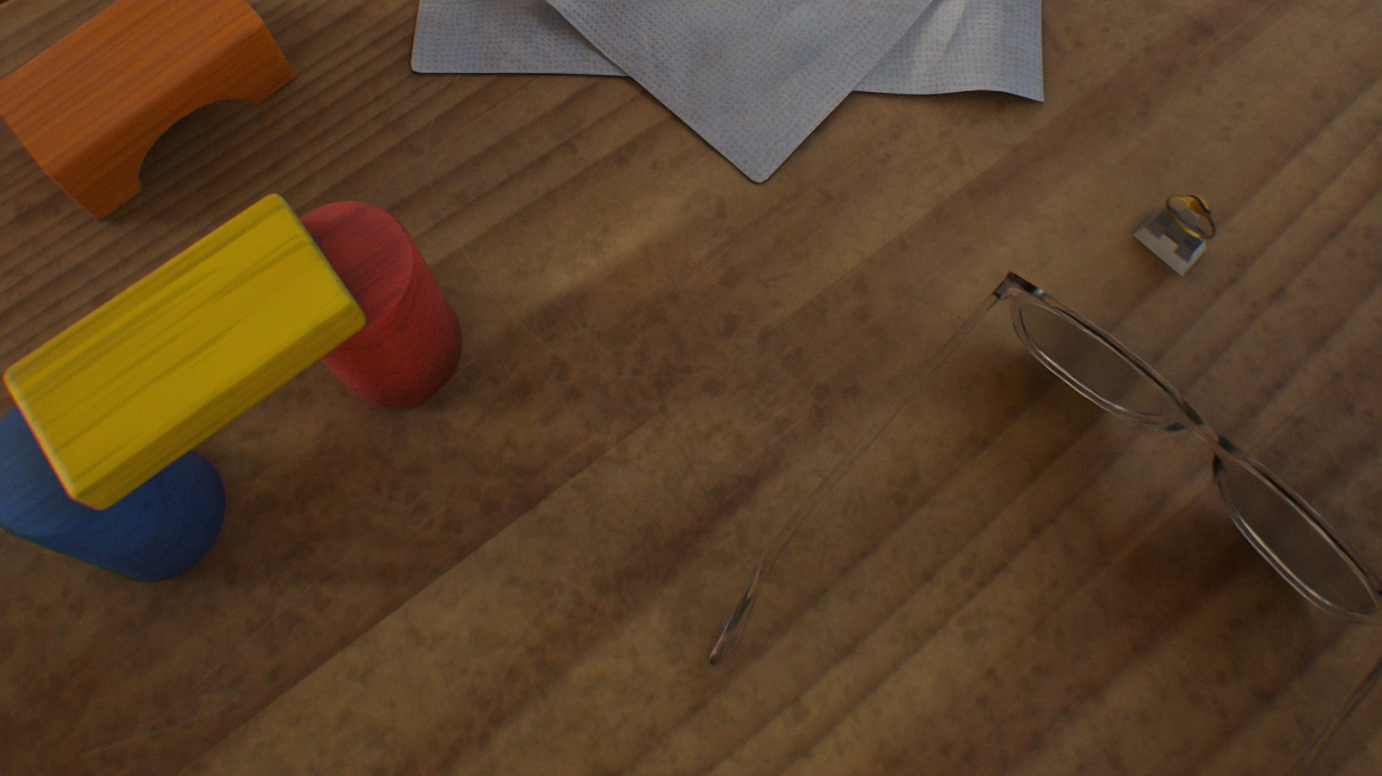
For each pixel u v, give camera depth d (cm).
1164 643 43.4
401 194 49.4
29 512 37.2
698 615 43.7
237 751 42.2
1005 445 45.9
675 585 44.1
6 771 41.9
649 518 44.9
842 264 48.4
